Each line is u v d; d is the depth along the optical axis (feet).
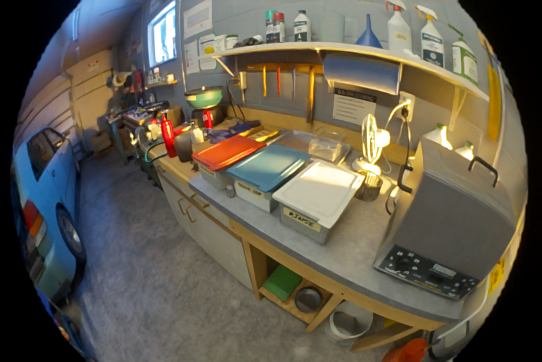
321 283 1.451
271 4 2.306
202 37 3.639
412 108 1.834
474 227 0.514
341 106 2.640
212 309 3.347
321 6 1.905
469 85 0.783
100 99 10.536
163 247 4.677
